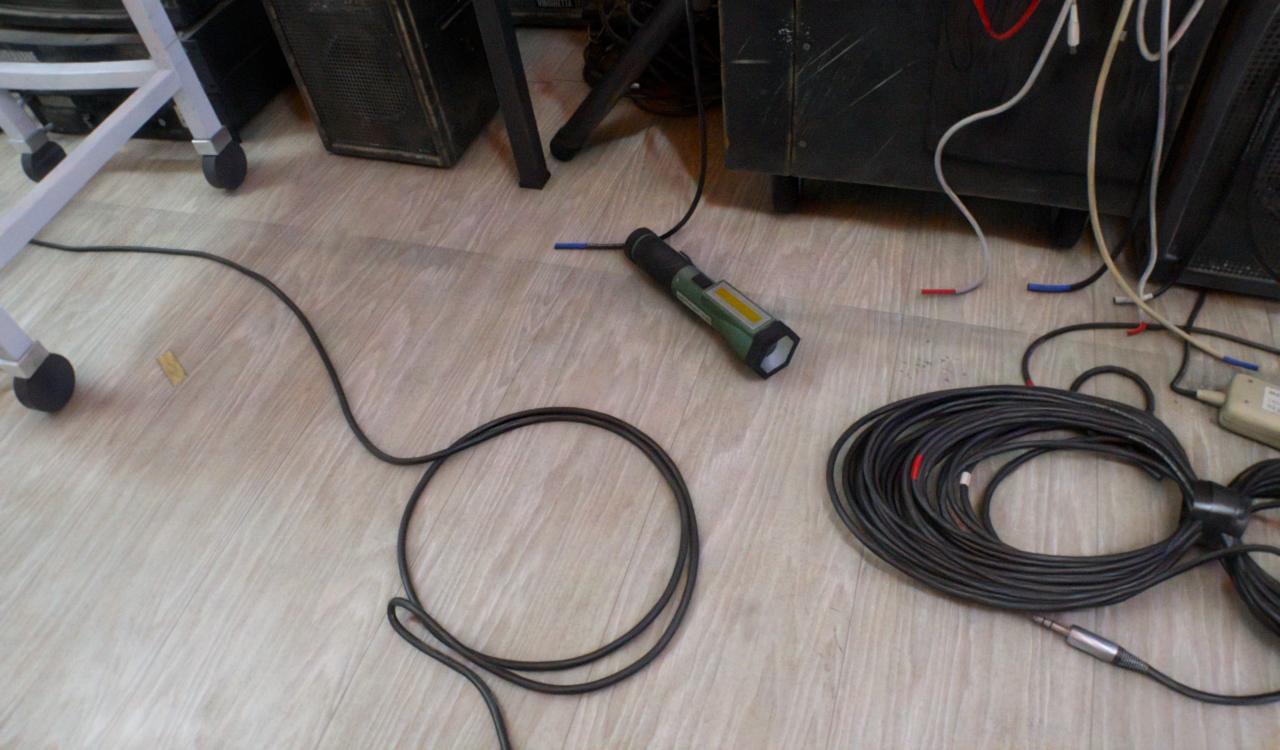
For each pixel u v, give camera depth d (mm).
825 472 768
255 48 1283
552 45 1357
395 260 1037
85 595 761
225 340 974
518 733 643
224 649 713
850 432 770
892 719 620
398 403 880
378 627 714
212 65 1191
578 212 1062
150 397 926
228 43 1214
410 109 1102
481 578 734
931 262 934
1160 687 606
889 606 678
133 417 909
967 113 779
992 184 836
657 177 1092
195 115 1084
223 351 962
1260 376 783
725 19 793
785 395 832
